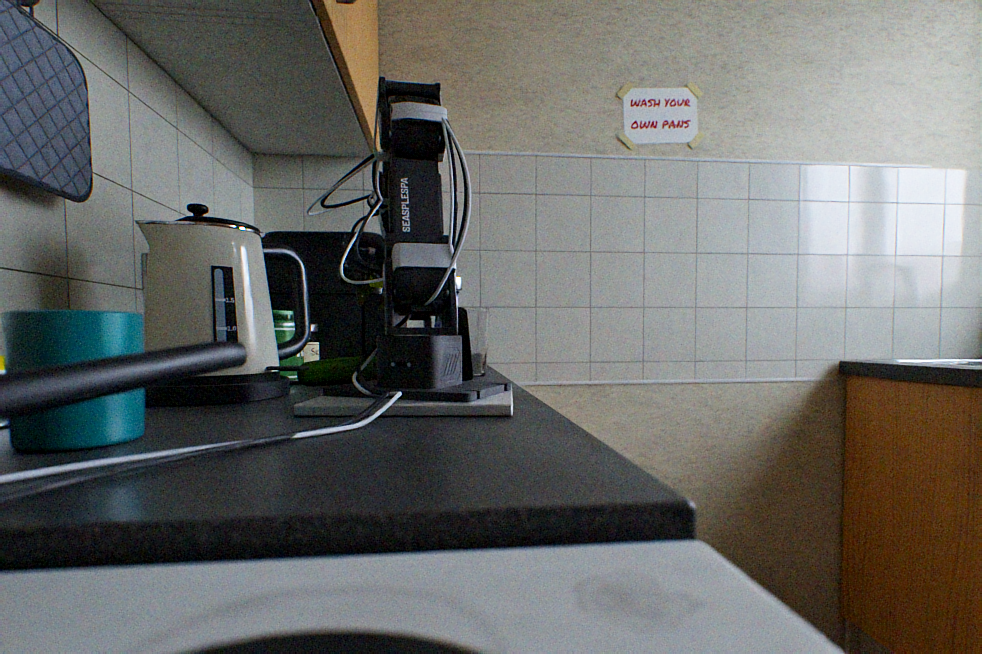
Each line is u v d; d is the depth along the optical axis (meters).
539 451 0.359
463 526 0.238
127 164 0.820
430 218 0.632
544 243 1.451
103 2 0.737
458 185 1.418
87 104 0.674
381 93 0.681
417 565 0.210
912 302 1.578
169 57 0.883
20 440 0.357
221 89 0.998
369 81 1.189
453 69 1.403
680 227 1.490
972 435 1.183
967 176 1.578
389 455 0.349
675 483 1.523
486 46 1.410
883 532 1.425
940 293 1.586
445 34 1.397
